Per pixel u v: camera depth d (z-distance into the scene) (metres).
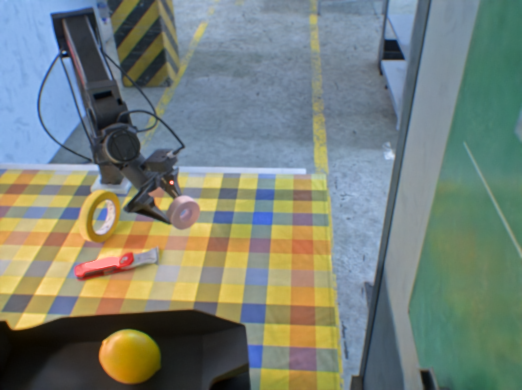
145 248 1.064
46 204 1.205
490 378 0.463
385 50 4.146
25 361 0.681
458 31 0.633
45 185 1.271
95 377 0.657
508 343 0.427
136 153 0.899
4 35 2.429
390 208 1.036
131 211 0.941
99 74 0.960
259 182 1.249
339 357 1.871
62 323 0.679
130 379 0.617
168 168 0.919
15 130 2.543
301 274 0.986
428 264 0.685
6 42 2.447
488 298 0.472
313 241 1.063
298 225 1.108
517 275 0.412
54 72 2.936
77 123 3.260
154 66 3.823
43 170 1.329
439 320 0.628
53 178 1.296
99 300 0.948
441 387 0.582
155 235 1.097
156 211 0.971
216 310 0.919
